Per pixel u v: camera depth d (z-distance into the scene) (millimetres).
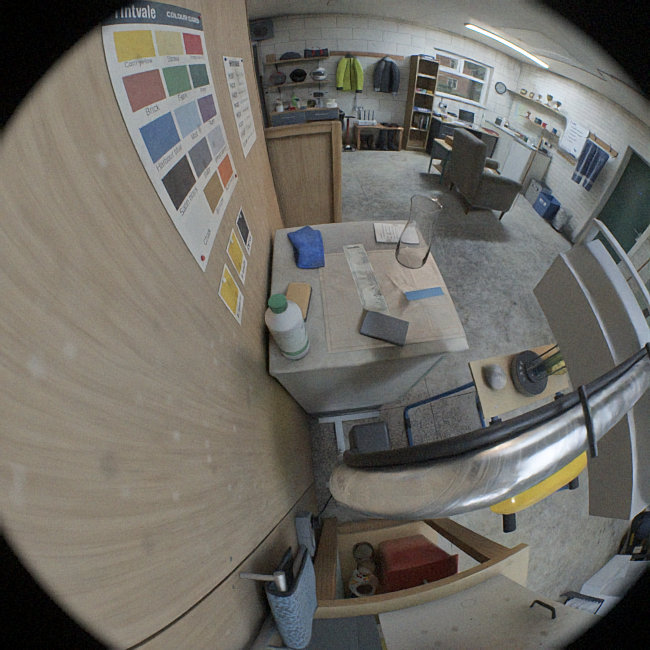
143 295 173
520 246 2088
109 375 122
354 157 2999
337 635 194
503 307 1698
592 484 140
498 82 1801
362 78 2122
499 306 1703
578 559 539
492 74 1710
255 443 424
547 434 69
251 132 510
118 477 102
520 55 925
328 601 305
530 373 605
